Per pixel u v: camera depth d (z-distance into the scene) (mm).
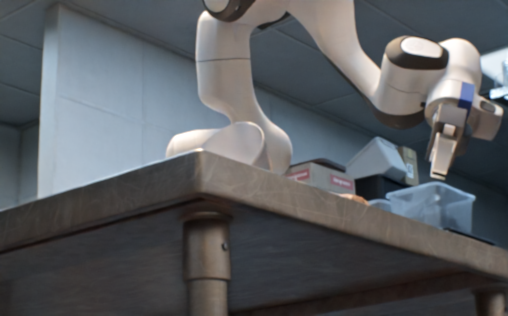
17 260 1225
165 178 982
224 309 1017
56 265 1257
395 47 1744
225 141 1207
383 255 1390
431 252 1268
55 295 1596
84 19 5700
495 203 9458
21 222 1116
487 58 6521
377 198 6678
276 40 6182
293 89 6953
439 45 1746
